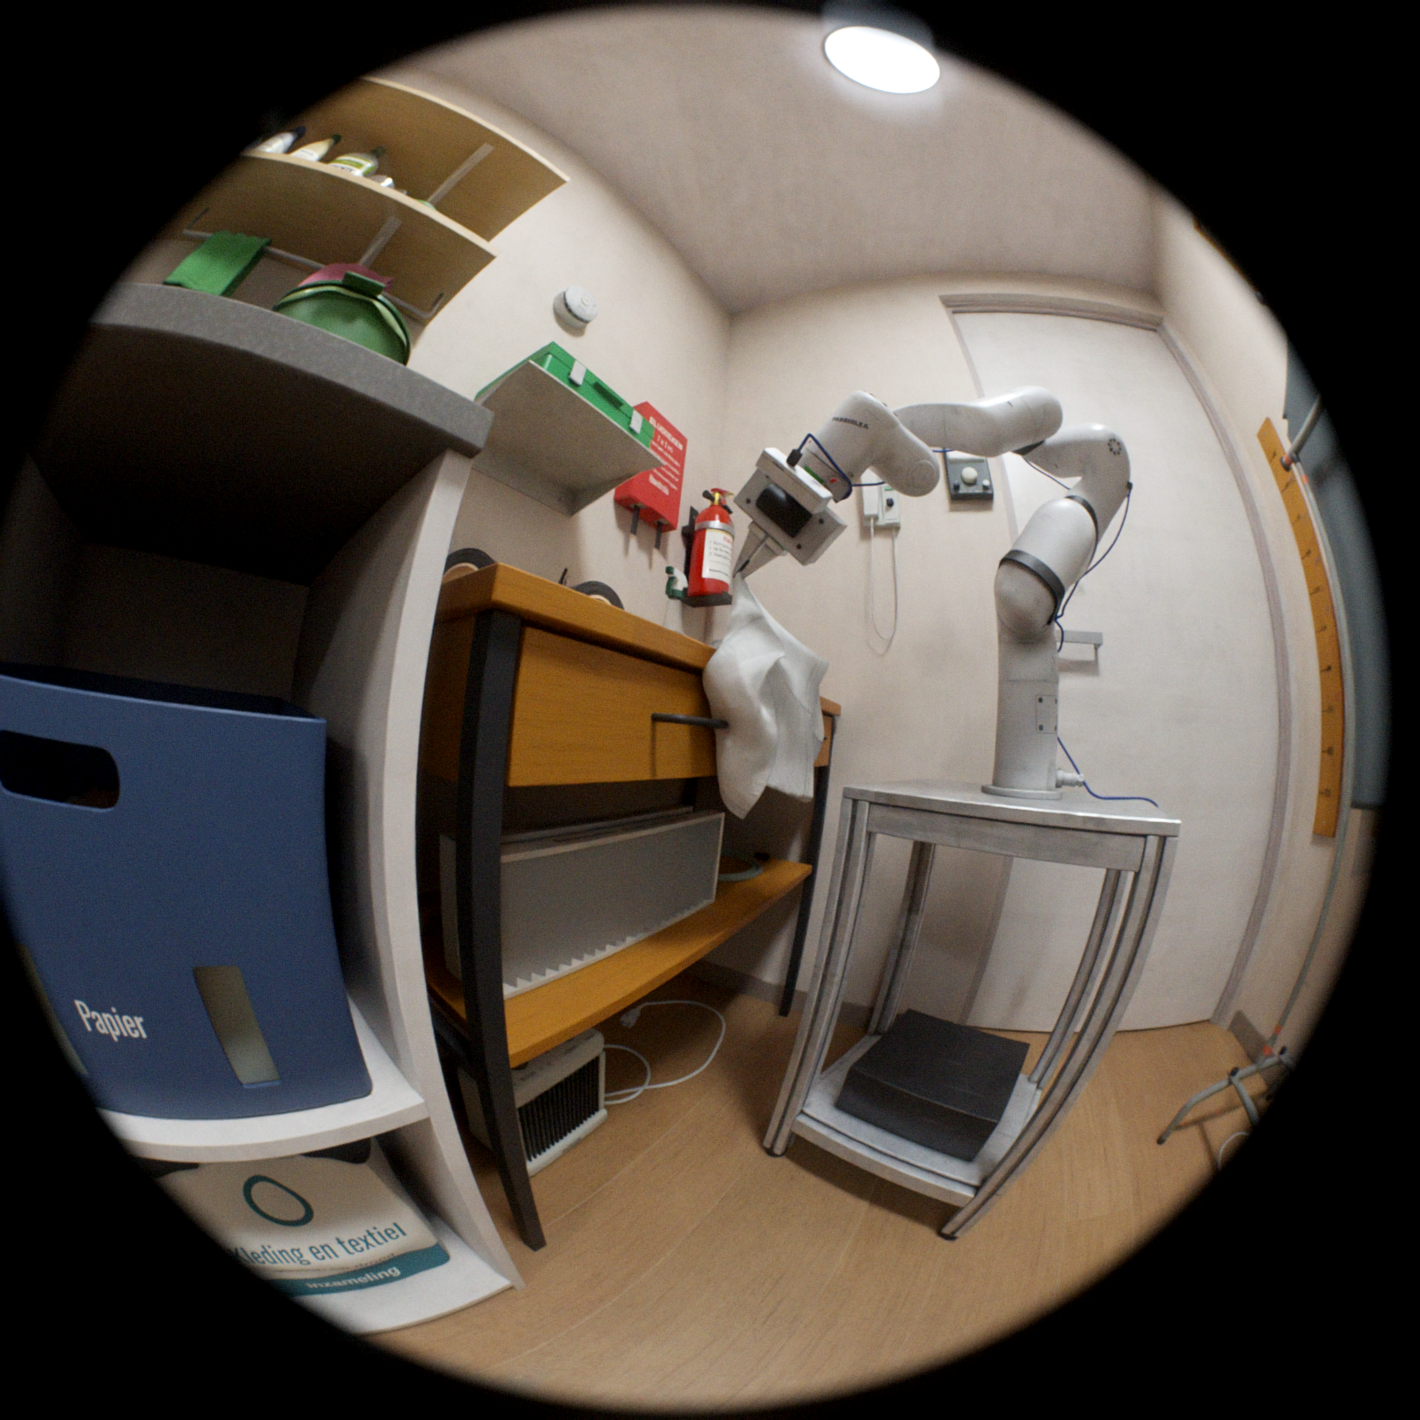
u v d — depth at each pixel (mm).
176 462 113
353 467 189
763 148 507
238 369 78
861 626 1039
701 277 1167
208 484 154
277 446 147
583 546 866
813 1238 276
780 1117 496
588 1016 365
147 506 137
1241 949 306
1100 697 745
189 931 89
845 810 529
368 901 192
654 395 1013
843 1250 238
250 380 89
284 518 236
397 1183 171
